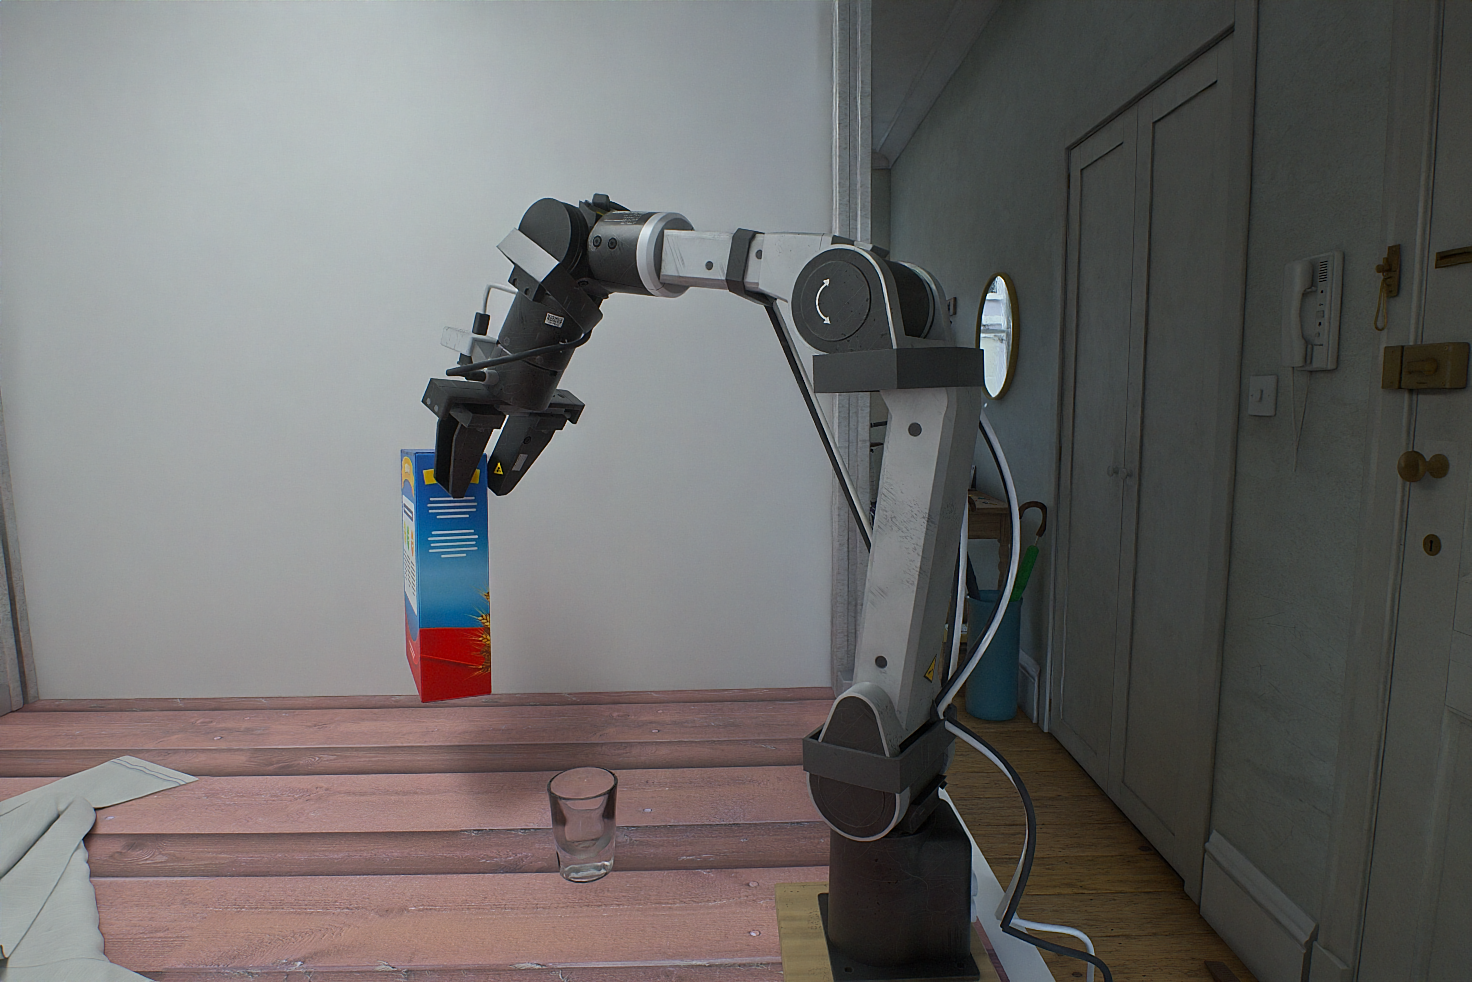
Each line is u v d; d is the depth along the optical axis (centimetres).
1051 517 293.3
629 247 55.5
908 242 546.3
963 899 50.2
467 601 69.3
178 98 92.6
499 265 96.1
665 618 102.1
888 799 46.9
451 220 95.3
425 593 67.7
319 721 94.1
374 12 92.1
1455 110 123.8
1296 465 158.3
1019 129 324.9
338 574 100.1
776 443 99.8
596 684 102.9
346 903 59.9
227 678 101.3
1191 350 204.0
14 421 96.6
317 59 92.6
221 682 101.4
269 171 94.0
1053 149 289.8
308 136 93.6
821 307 45.8
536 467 99.2
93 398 96.5
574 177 95.2
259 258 95.1
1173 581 214.1
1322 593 156.2
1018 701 328.1
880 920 49.7
